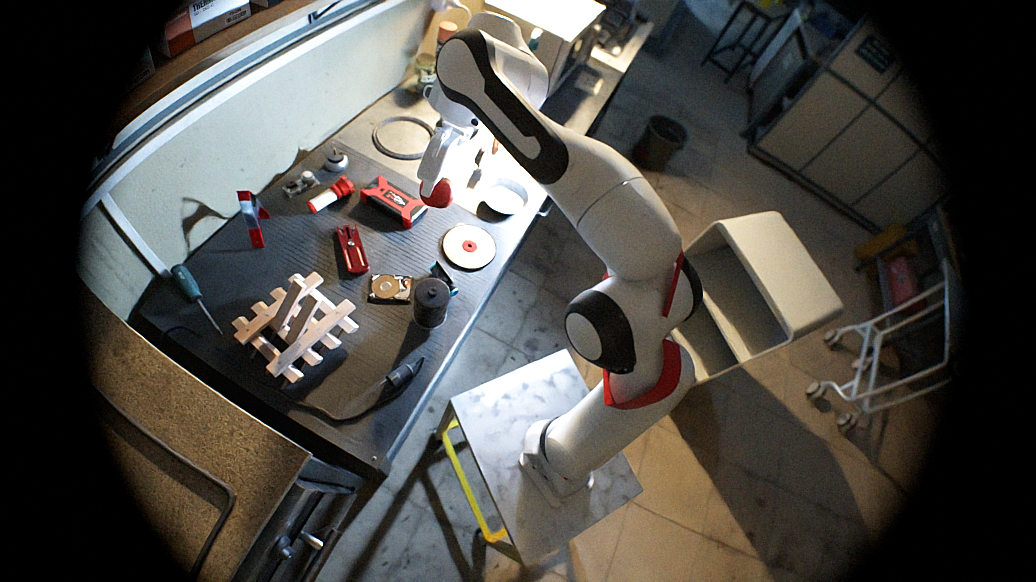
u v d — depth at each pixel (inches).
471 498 53.53
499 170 48.92
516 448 39.97
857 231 133.19
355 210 40.54
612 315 18.46
